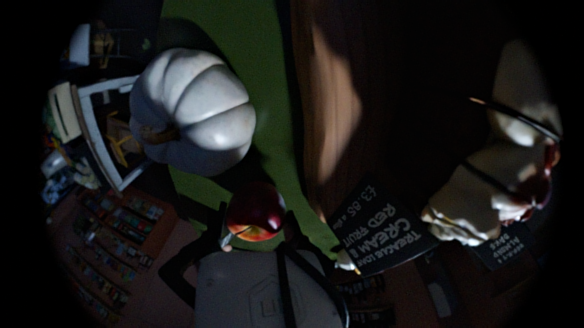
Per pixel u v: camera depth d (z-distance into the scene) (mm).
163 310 814
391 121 83
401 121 69
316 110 87
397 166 80
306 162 133
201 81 51
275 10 62
